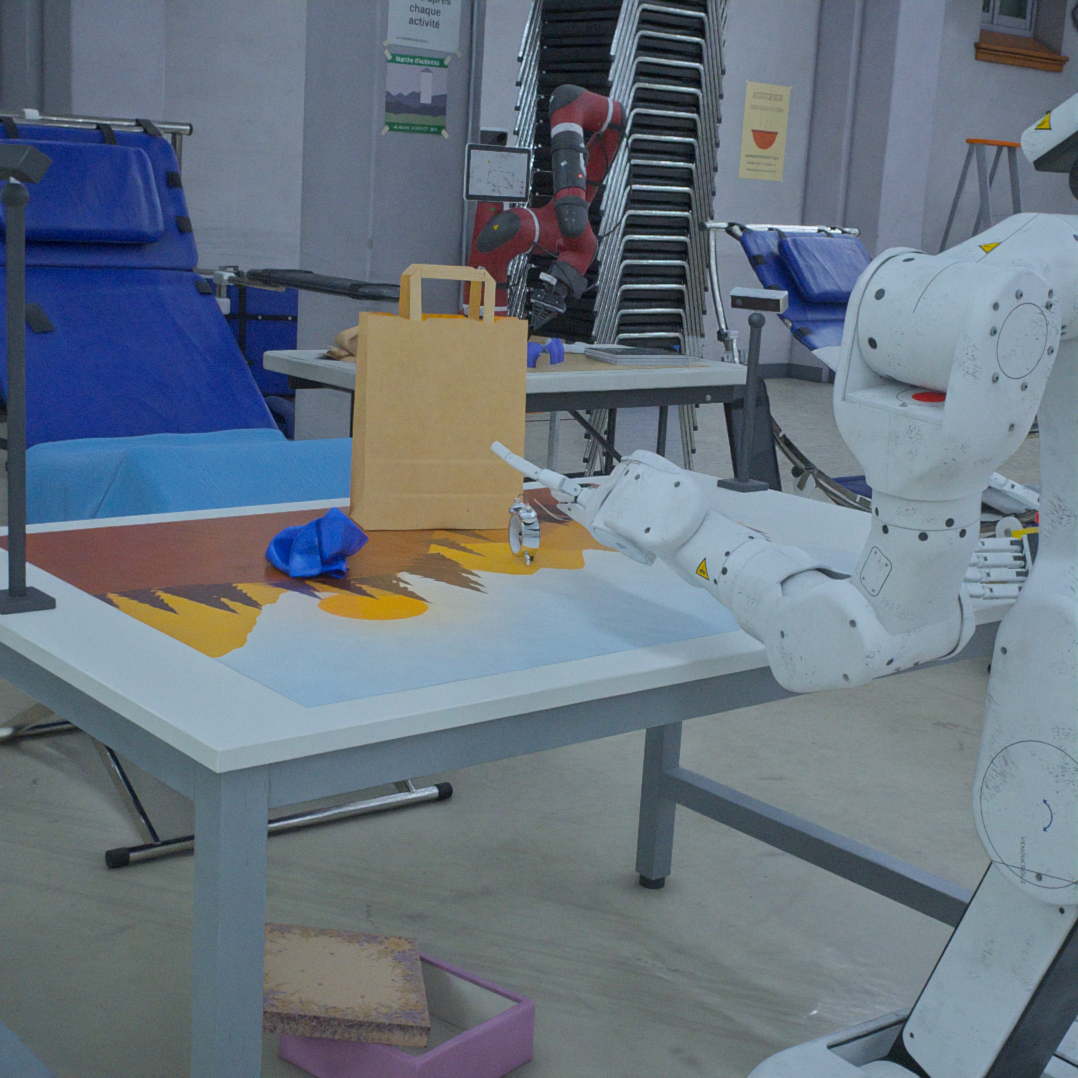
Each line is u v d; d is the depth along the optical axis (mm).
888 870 2545
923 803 3479
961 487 1319
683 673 1704
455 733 1541
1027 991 1528
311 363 4126
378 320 2203
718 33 5732
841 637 1401
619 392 4353
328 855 3035
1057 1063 1681
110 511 2789
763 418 4973
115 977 2537
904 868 2551
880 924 2883
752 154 10894
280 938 2383
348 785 1475
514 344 2269
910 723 4010
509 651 1703
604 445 4715
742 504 2591
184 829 3114
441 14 5699
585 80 5622
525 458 7513
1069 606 1401
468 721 1535
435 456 2252
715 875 3049
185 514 2274
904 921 2901
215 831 1406
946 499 1320
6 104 7720
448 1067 2219
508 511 2110
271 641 1688
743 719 3964
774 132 10981
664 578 2063
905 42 10721
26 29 7486
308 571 1937
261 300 8378
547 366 4314
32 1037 2351
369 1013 2218
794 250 5128
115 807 3200
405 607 1851
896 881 2535
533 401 4177
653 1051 2413
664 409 4685
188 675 1563
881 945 2802
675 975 2651
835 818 3365
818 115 11122
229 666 1595
